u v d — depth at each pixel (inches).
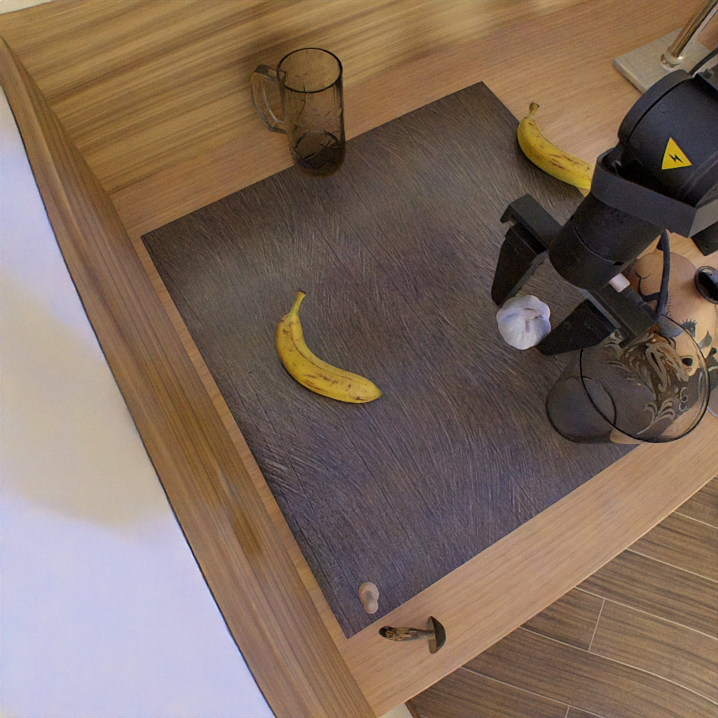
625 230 13.32
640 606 53.85
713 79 10.86
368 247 26.63
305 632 15.85
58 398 9.30
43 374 9.17
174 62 22.89
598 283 15.33
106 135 24.28
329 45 26.78
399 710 38.41
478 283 25.99
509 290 18.59
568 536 22.07
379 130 29.16
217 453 17.72
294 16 24.08
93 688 5.51
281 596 15.32
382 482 22.64
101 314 14.05
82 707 5.15
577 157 28.86
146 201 27.52
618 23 33.09
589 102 30.34
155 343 17.51
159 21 20.68
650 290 22.77
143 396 13.29
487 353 24.73
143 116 24.54
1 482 6.06
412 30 28.75
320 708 11.99
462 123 29.40
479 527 22.06
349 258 26.40
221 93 25.89
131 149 25.84
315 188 27.80
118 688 5.99
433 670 20.29
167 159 27.69
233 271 26.06
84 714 5.12
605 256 14.25
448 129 29.24
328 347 24.74
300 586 20.03
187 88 24.54
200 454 14.88
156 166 27.69
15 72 17.22
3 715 4.29
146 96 23.66
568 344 17.59
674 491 22.72
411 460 22.97
